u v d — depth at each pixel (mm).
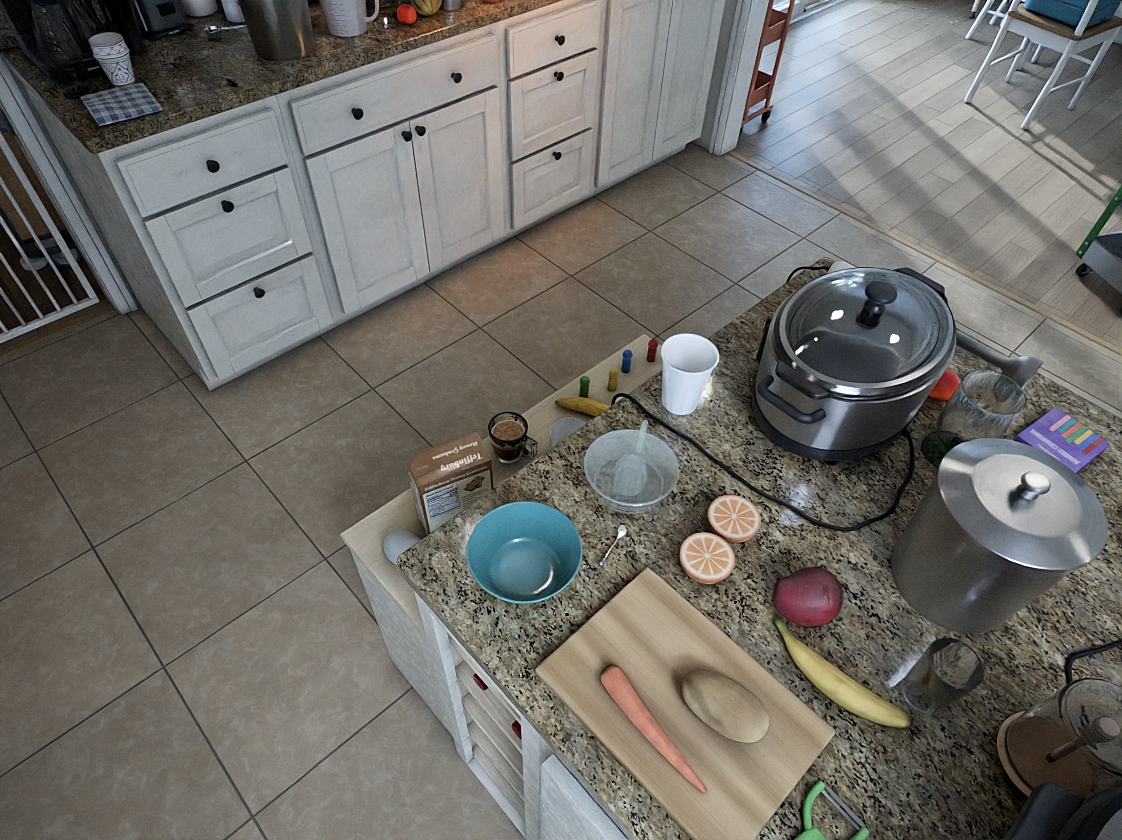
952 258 3018
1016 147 3627
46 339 2560
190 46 2030
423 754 1708
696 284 2860
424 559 1011
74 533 2062
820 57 4239
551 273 2879
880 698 878
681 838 798
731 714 819
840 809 817
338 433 2324
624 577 1002
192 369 2487
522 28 2333
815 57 4237
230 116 1883
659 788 815
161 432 2306
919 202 3282
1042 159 3559
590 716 864
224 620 1908
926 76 4117
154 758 1686
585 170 2953
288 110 1979
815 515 1077
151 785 1649
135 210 1854
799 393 1040
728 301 2799
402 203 2412
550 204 2925
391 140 2236
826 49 4313
